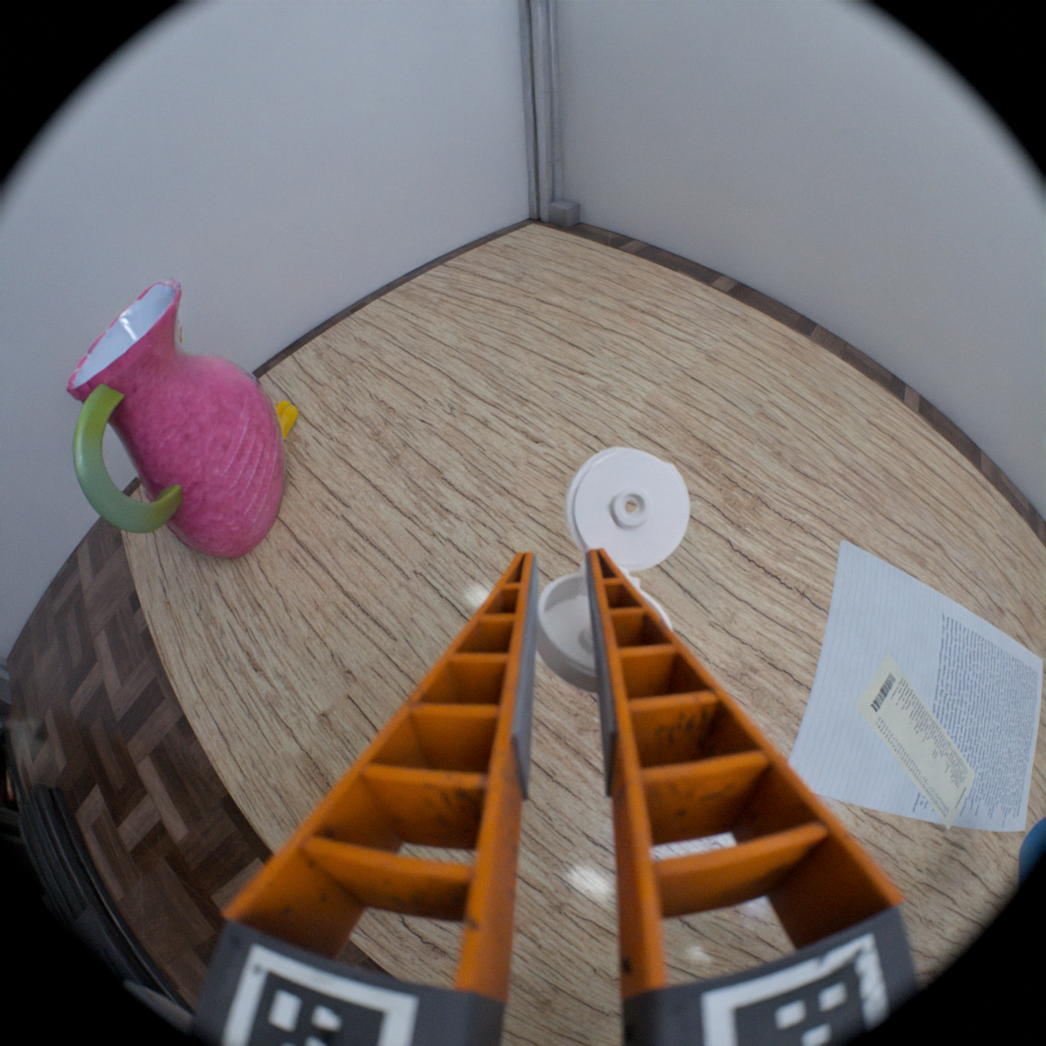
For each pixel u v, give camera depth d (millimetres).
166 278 292
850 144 250
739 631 271
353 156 362
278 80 222
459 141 442
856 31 110
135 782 207
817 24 137
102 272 223
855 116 215
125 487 374
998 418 304
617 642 89
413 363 428
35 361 200
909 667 236
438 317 472
